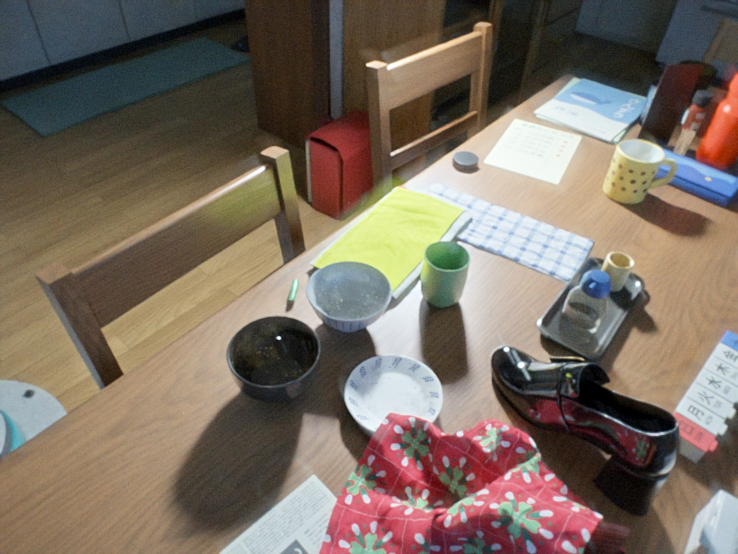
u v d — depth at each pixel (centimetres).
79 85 281.0
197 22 338.8
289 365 70.3
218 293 178.9
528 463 61.0
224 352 73.3
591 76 315.0
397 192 99.4
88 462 61.4
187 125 257.3
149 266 73.5
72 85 280.6
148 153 238.5
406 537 53.9
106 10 287.7
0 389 144.1
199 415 66.2
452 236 91.1
